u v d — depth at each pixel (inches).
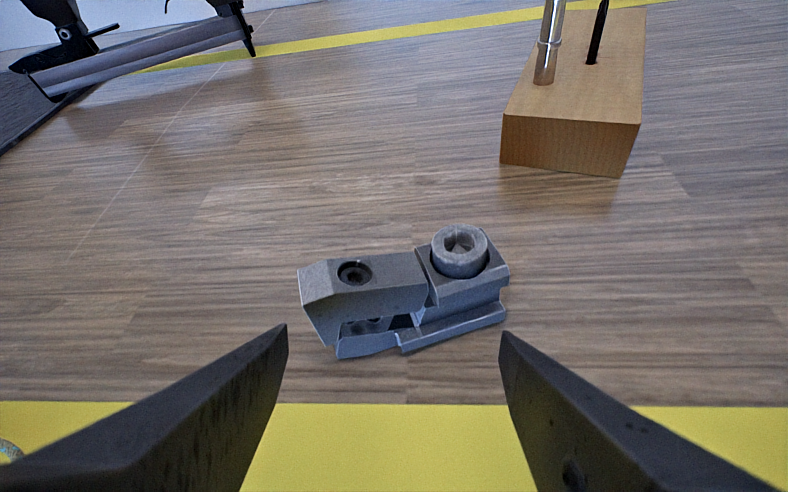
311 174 9.09
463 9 15.69
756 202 6.51
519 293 5.97
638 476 2.17
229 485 3.10
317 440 4.91
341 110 11.13
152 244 8.17
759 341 4.94
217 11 13.93
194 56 16.70
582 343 5.27
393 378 5.33
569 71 8.24
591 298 5.73
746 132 7.80
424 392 5.13
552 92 7.74
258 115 11.72
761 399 4.49
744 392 4.56
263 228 7.99
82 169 11.01
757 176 6.92
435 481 4.40
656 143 7.98
